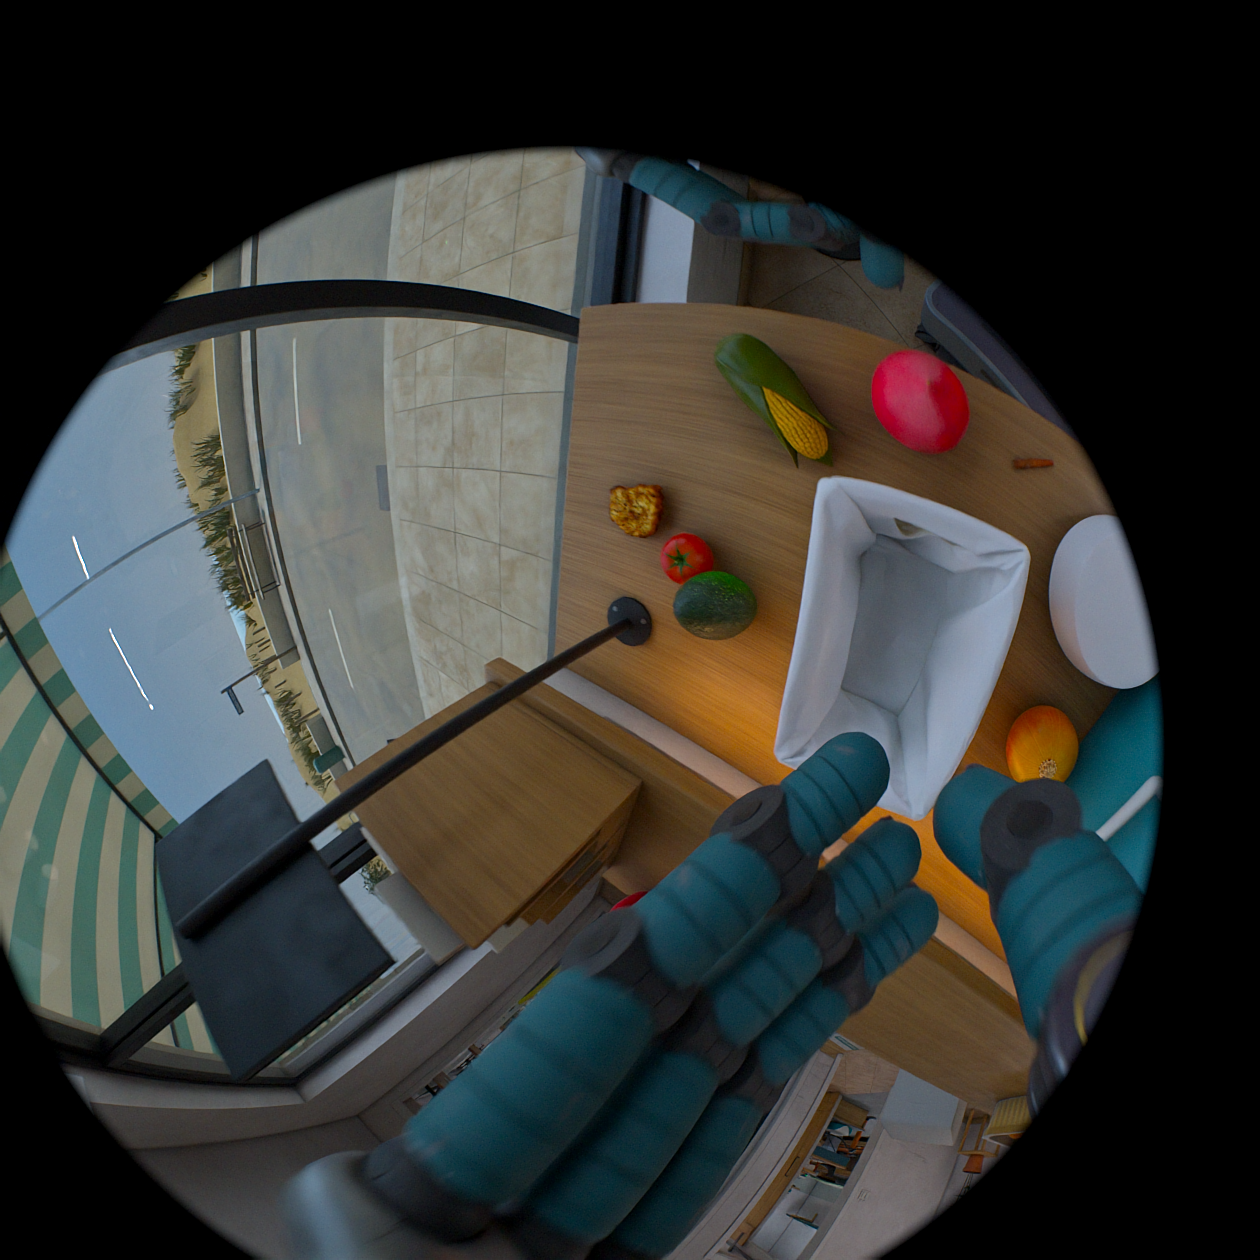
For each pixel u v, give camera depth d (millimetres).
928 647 244
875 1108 2131
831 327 137
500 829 374
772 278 403
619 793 414
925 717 240
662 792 418
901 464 185
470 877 336
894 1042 326
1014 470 102
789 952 90
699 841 419
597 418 353
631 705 593
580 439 385
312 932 212
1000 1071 167
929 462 164
